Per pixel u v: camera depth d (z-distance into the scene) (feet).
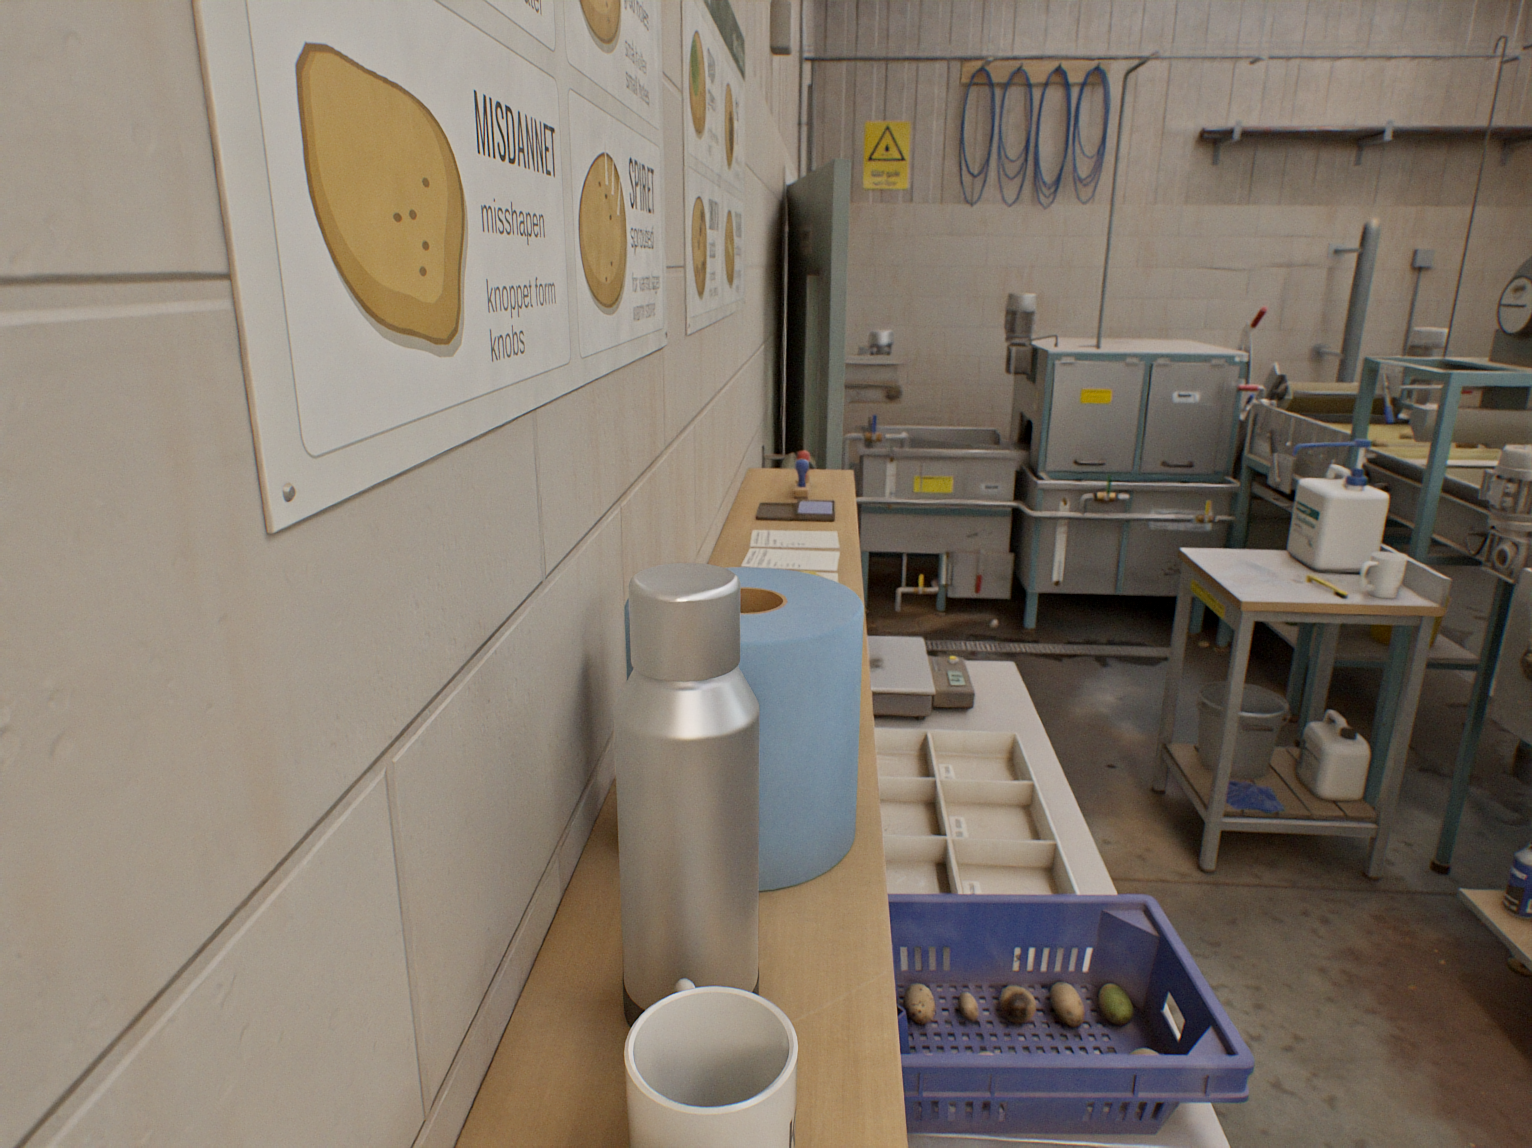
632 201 3.047
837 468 9.312
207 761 1.036
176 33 0.957
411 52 1.457
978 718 6.981
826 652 2.371
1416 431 11.331
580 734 2.618
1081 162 21.877
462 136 1.662
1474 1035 8.218
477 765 1.845
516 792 2.085
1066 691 14.795
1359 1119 7.399
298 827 1.220
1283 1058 7.963
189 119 0.980
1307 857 10.680
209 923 1.047
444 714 1.678
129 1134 0.933
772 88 9.216
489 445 1.863
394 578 1.471
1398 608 9.422
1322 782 10.454
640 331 3.227
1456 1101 7.565
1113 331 22.849
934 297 22.894
